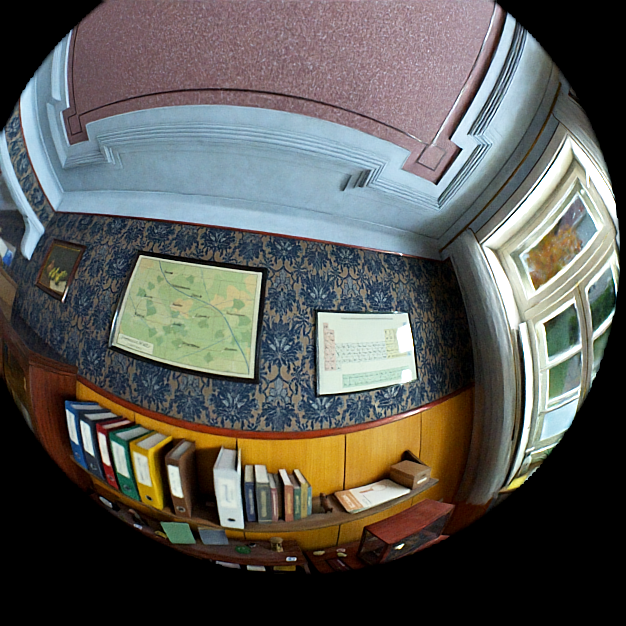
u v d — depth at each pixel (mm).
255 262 1070
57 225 774
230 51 477
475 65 344
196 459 446
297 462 539
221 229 1137
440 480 410
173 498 173
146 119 647
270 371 784
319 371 823
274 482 383
